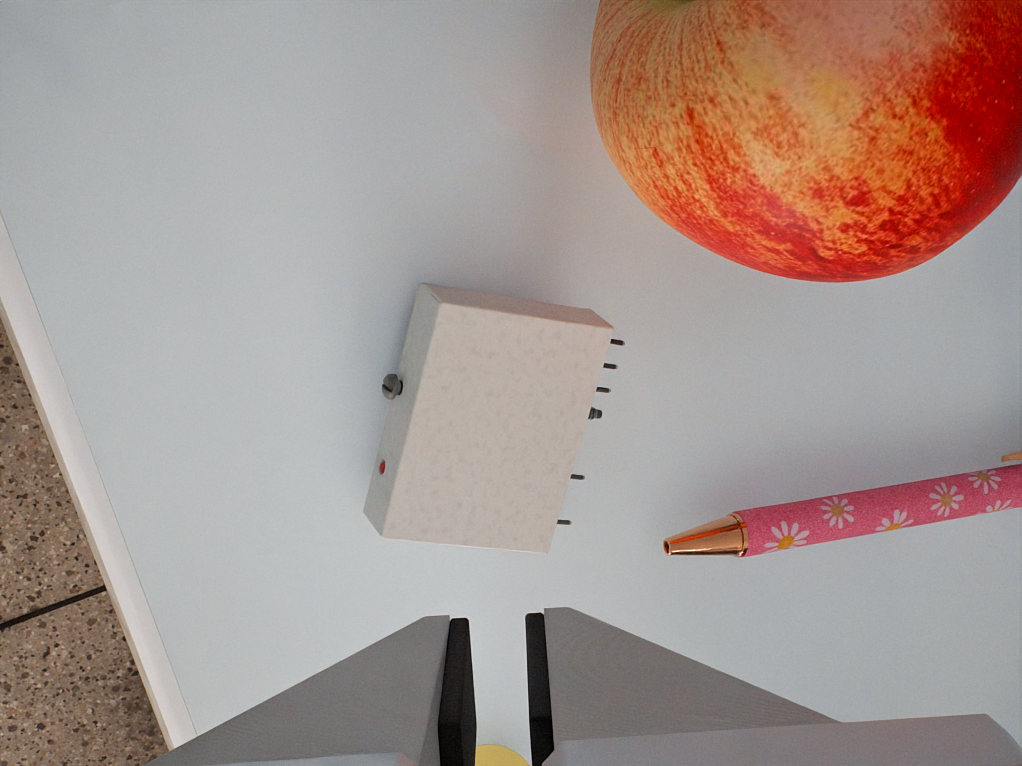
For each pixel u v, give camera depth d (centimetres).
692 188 26.1
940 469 38.8
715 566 37.3
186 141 28.6
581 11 30.4
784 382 35.9
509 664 36.2
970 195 26.4
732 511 36.8
